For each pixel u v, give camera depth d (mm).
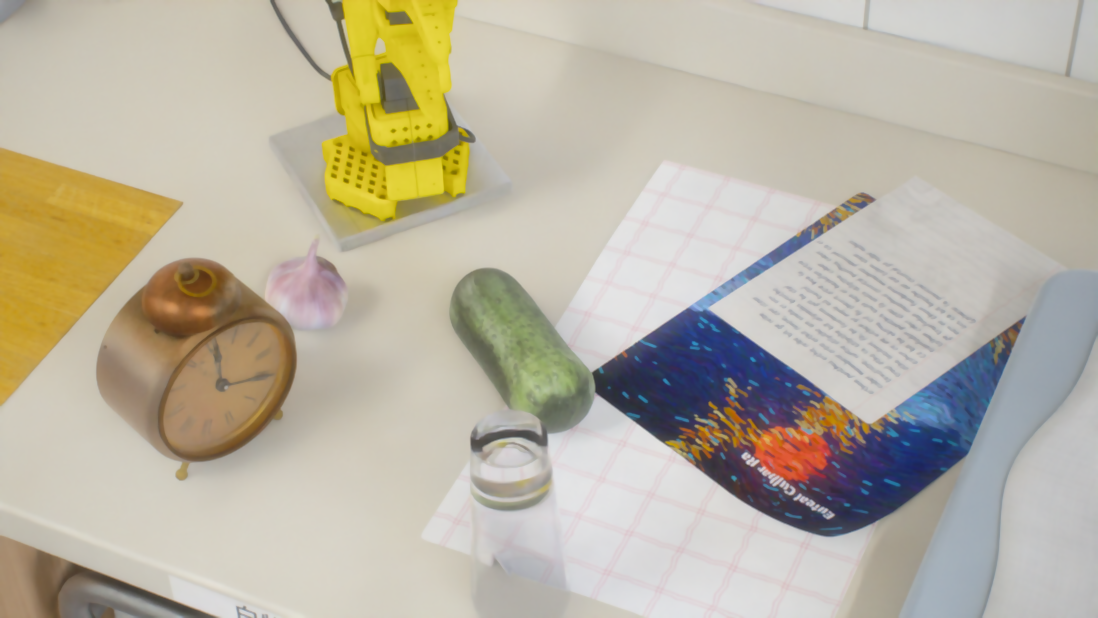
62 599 1448
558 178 1502
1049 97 1453
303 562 1244
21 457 1318
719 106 1556
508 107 1566
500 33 1637
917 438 1296
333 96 1585
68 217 1490
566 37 1618
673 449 1296
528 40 1629
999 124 1487
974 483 1167
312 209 1480
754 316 1383
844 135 1524
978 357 1347
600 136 1536
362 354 1375
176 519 1274
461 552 1244
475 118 1558
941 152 1505
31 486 1299
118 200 1502
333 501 1279
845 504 1258
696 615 1201
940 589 1113
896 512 1254
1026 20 1442
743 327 1376
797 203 1469
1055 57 1451
